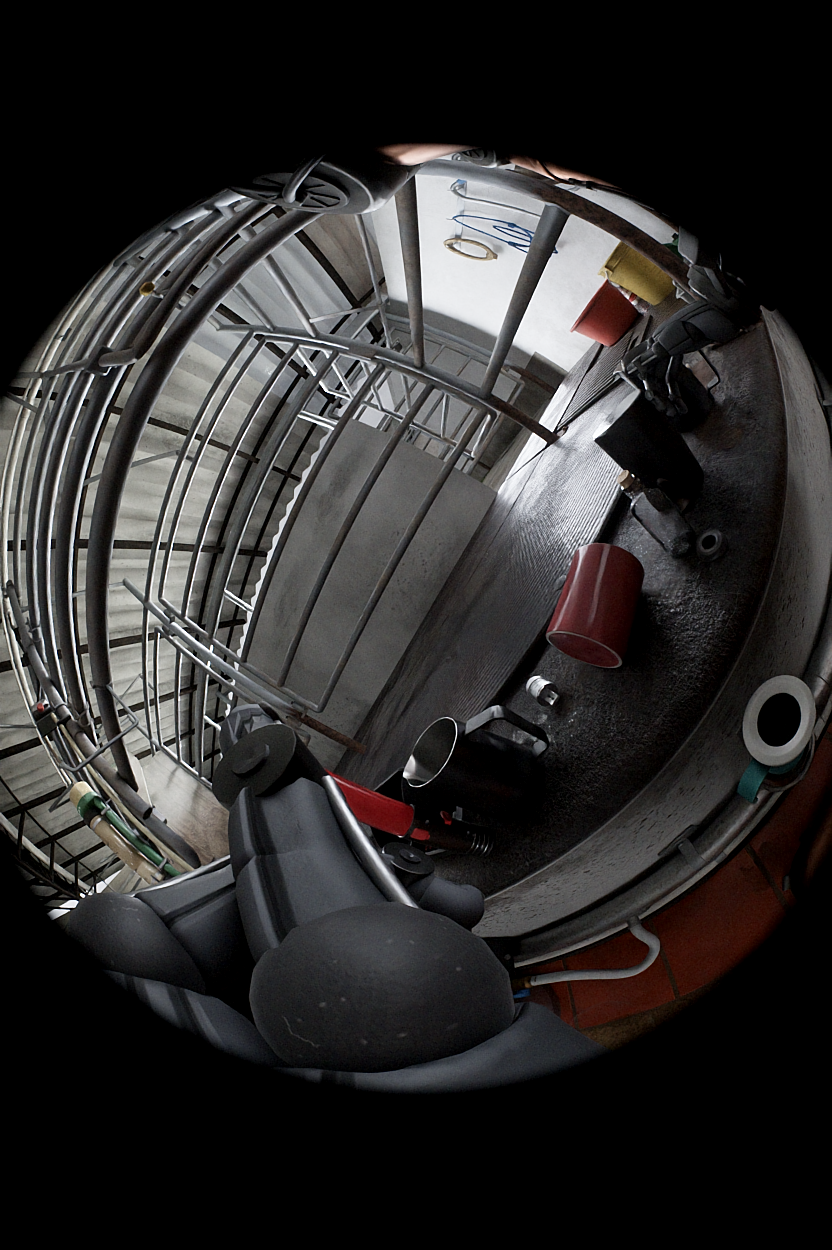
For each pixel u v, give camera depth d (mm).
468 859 239
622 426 174
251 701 1160
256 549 2136
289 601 1781
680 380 139
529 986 141
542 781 227
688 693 132
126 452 182
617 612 189
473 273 717
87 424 144
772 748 59
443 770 211
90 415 139
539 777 228
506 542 771
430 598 1740
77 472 177
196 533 1544
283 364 733
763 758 63
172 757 1386
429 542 1644
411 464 1514
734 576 116
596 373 602
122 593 1158
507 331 403
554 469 641
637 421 161
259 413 1381
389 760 724
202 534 947
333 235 505
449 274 777
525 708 328
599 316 450
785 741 63
